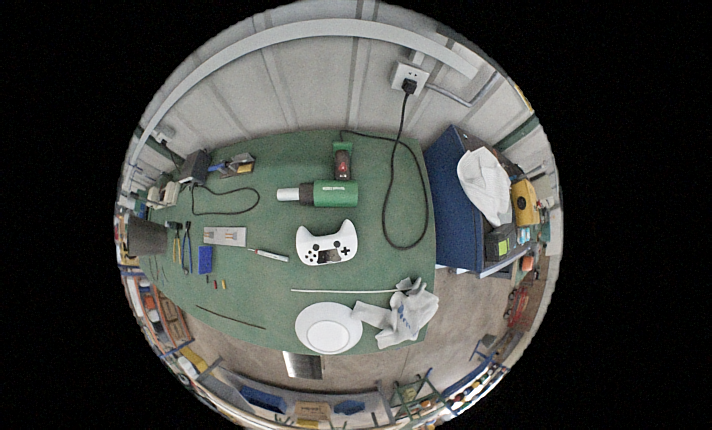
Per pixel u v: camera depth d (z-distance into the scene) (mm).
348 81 272
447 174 404
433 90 233
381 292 382
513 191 278
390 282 387
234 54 82
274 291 374
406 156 444
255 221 400
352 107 365
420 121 397
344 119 438
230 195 409
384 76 241
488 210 262
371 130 492
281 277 381
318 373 482
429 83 201
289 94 304
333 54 179
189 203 401
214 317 343
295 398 768
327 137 445
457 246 368
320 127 479
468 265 308
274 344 345
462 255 340
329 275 386
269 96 295
